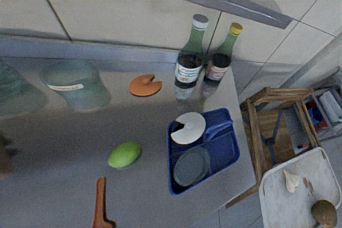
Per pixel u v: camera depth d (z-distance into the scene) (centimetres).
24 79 24.2
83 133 24.6
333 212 45.0
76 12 25.0
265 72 80.7
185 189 27.0
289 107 164.8
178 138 26.6
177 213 25.1
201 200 28.1
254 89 96.6
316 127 148.7
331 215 44.2
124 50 33.5
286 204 45.3
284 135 84.1
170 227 23.7
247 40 51.7
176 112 35.7
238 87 83.4
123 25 30.3
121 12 28.1
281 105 98.9
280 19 21.6
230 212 82.5
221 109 40.9
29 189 18.5
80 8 24.8
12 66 24.3
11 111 21.4
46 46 25.9
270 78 91.2
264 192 43.5
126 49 33.5
